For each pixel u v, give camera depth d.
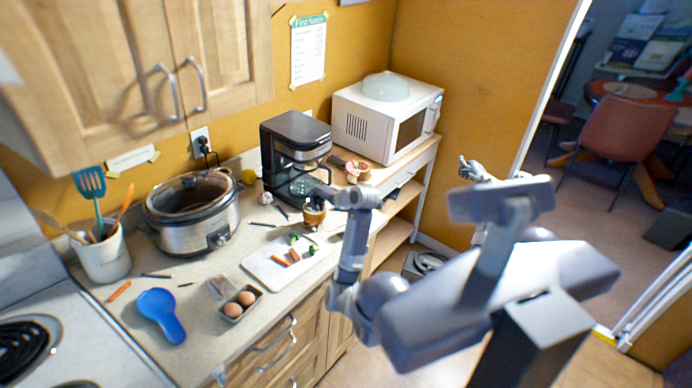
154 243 1.297
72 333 1.078
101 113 0.836
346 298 0.990
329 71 1.905
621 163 3.893
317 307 1.463
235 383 1.212
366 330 0.789
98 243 1.240
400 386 1.945
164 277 1.235
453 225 2.540
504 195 0.708
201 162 1.522
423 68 2.189
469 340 0.711
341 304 1.024
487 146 2.159
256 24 1.046
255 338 1.120
